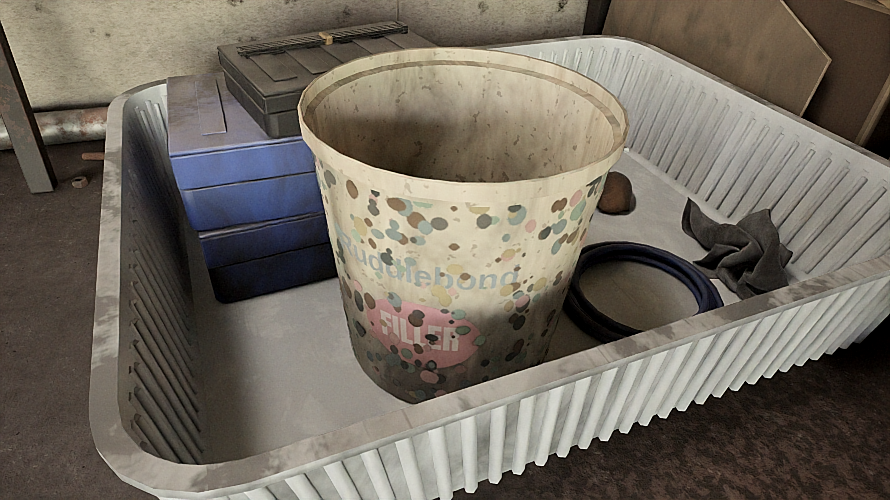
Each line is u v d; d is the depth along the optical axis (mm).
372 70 560
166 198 740
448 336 481
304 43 635
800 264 744
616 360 399
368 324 516
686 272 711
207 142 562
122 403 362
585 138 537
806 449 548
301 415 549
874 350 655
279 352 611
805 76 774
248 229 619
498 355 510
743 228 759
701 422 567
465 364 509
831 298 511
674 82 896
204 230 604
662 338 418
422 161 637
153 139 744
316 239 664
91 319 644
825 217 709
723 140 823
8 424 535
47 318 643
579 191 417
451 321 468
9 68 755
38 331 627
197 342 615
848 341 630
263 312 657
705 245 769
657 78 921
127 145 636
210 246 610
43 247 741
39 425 535
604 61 987
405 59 576
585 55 976
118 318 412
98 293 432
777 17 805
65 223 784
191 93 652
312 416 549
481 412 369
